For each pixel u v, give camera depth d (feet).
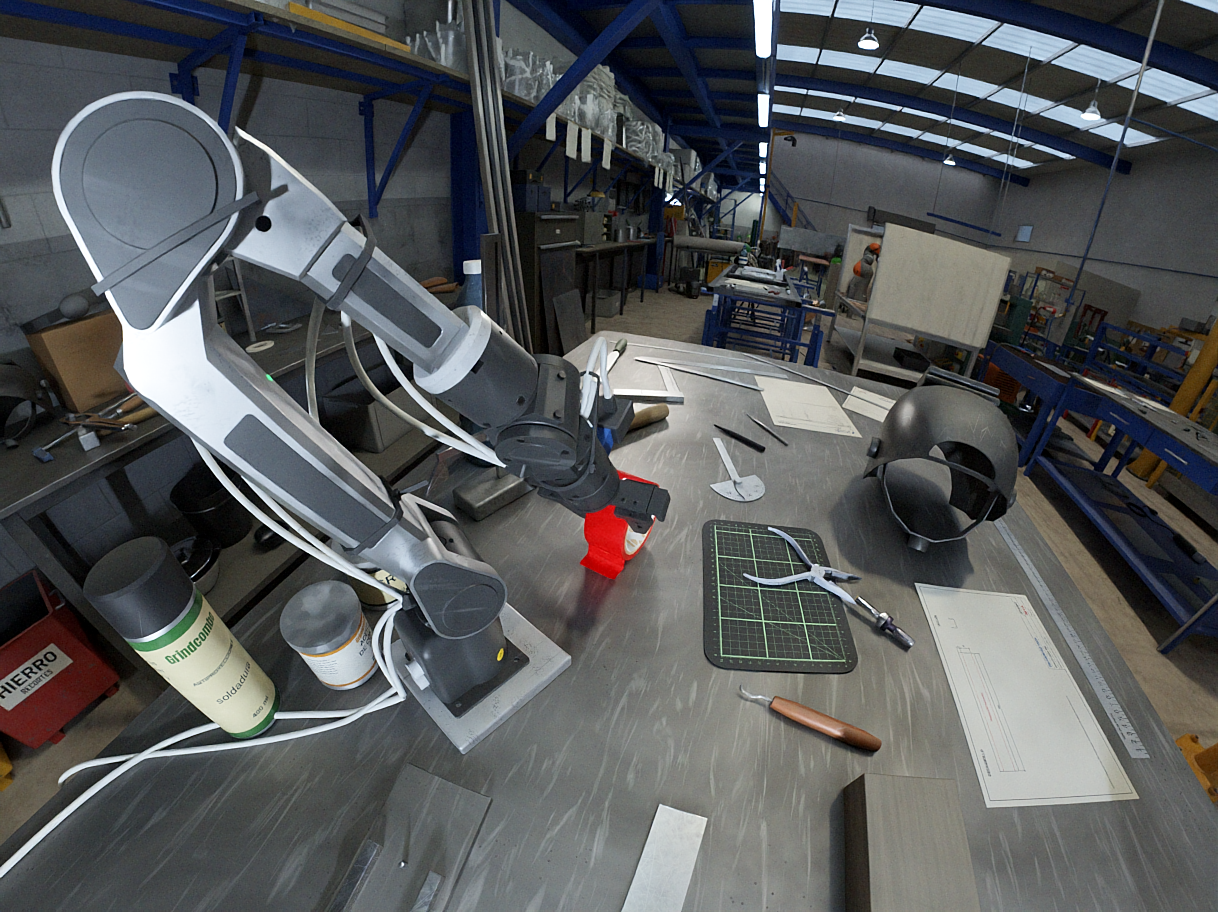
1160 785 0.705
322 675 1.029
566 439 0.927
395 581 1.363
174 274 0.328
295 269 0.467
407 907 0.612
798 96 37.117
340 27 3.239
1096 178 27.031
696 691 1.220
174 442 4.269
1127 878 0.540
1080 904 0.530
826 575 1.645
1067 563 5.746
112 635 2.187
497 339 0.774
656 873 0.751
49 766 2.008
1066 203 32.043
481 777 0.935
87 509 3.193
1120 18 9.850
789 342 8.829
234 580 3.710
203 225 0.325
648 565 1.694
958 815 0.715
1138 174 21.866
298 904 0.569
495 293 1.561
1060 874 0.601
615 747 1.051
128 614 0.560
